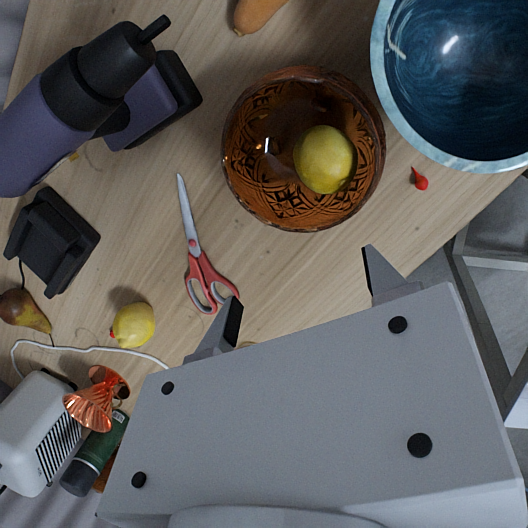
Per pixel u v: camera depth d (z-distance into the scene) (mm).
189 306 567
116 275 573
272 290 514
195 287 545
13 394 692
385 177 400
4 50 414
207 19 357
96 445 691
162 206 488
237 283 523
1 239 605
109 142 380
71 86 202
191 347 613
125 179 481
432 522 81
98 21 380
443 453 76
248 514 77
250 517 76
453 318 102
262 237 476
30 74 432
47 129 219
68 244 484
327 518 76
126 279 572
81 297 622
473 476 69
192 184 462
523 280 1316
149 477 117
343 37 338
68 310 650
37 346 746
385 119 369
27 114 214
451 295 109
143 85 340
